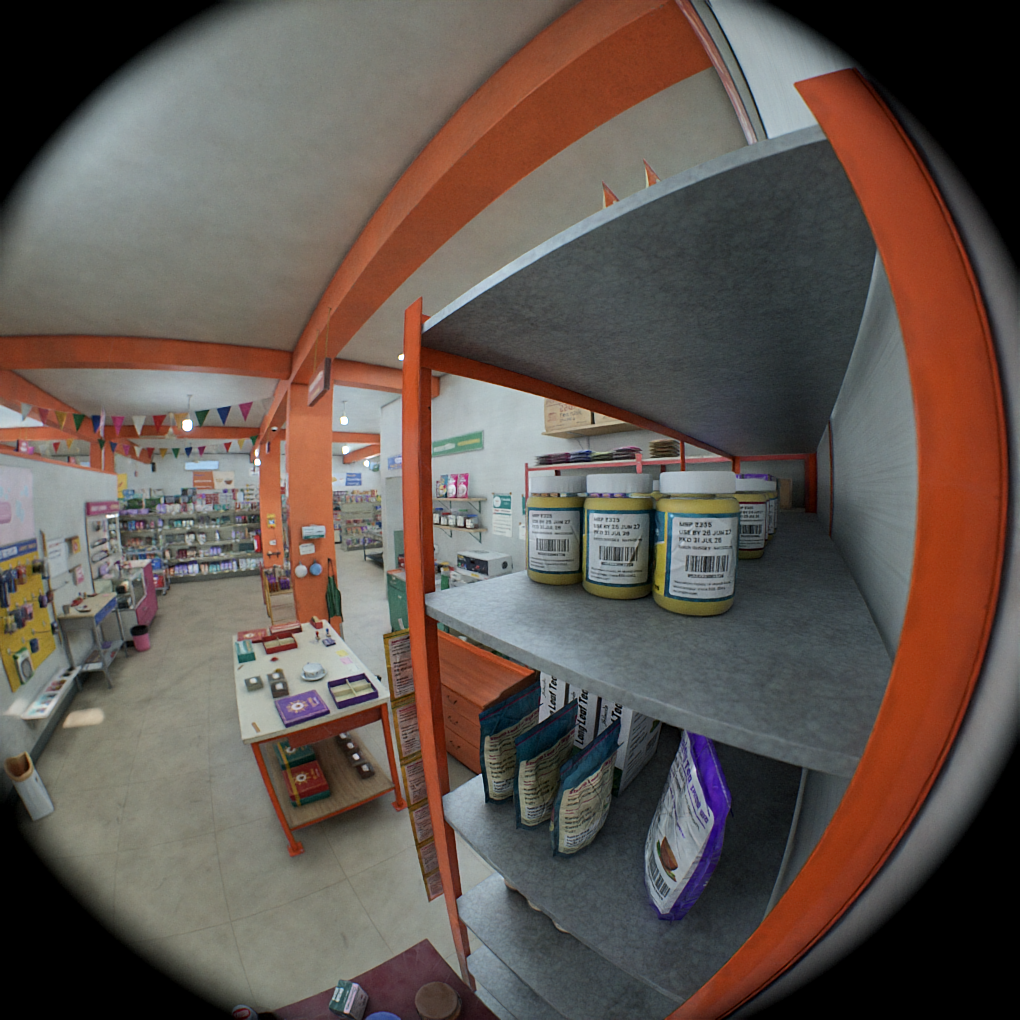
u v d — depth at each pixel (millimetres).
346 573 7385
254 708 1286
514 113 641
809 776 281
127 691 2064
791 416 579
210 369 2493
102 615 2188
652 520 313
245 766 1671
